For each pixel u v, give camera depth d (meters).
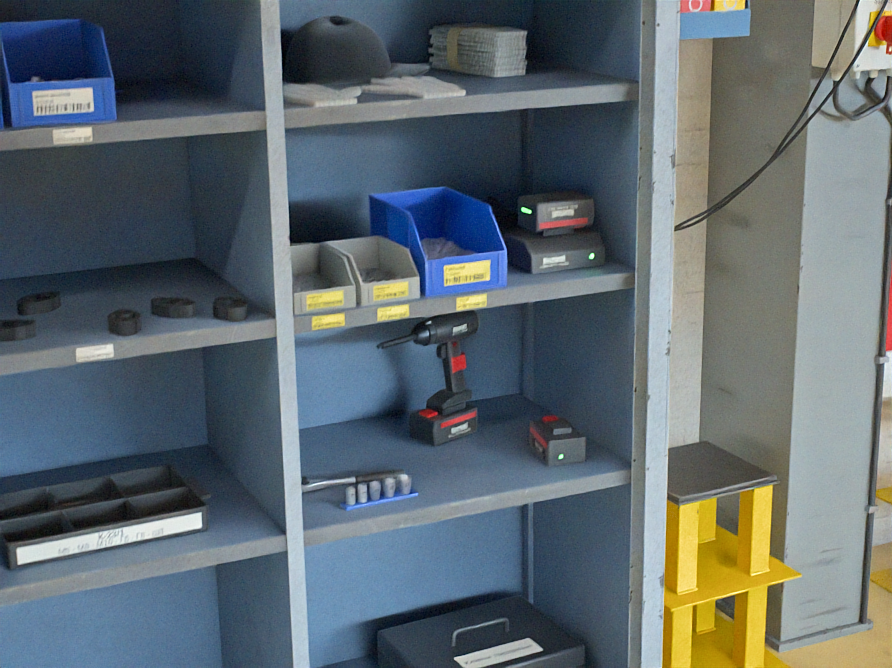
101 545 2.428
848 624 3.448
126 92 2.536
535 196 2.682
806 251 3.124
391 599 3.171
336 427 2.984
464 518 3.195
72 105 2.194
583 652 2.981
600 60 2.711
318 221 2.887
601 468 2.750
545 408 3.097
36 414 2.754
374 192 2.920
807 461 3.270
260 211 2.385
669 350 2.643
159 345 2.314
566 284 2.589
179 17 2.679
